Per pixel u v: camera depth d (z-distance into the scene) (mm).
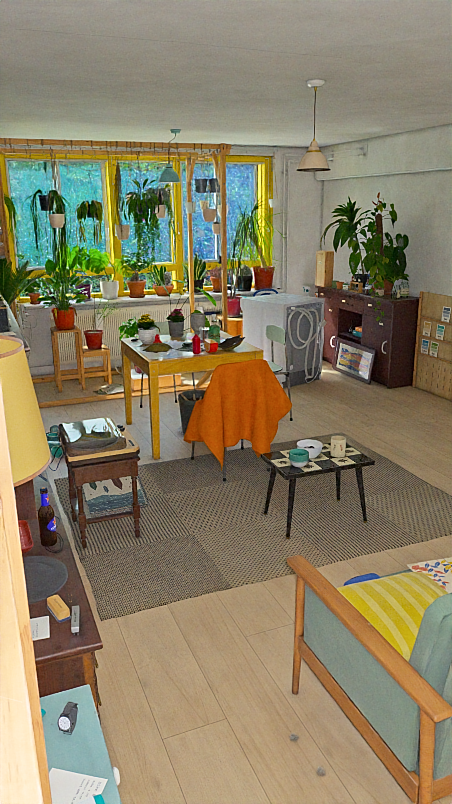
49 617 1929
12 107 4376
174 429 5291
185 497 4030
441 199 5891
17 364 1213
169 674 2507
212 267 7568
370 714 1868
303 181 7663
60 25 2445
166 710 2327
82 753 1174
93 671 1870
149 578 3151
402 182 6378
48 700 1302
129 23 2430
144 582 3118
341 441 3579
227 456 4688
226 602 2962
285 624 2800
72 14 2309
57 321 6263
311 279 8066
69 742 1198
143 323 4947
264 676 2491
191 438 4459
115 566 3260
